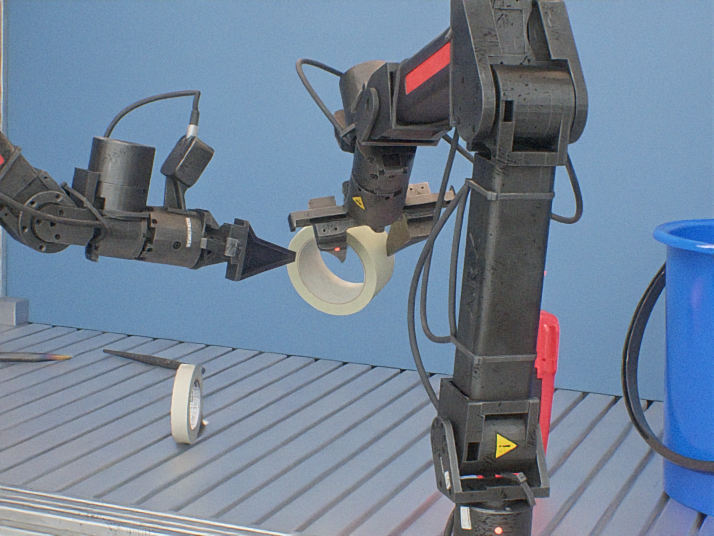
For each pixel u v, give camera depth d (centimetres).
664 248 189.3
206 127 209.3
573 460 163.7
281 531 127.7
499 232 112.1
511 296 113.9
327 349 207.3
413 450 164.9
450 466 115.6
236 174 208.6
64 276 220.4
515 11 115.1
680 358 148.2
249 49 205.5
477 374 114.9
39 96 217.9
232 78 207.0
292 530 137.4
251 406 180.6
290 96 204.3
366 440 168.0
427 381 123.4
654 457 166.3
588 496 151.2
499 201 111.5
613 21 187.9
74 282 220.0
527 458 117.5
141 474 153.5
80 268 219.3
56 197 143.5
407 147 140.6
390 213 146.5
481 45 110.6
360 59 200.1
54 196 142.5
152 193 213.6
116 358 202.6
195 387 165.8
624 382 157.9
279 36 203.7
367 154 139.7
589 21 188.9
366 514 143.6
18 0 217.1
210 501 144.4
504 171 111.0
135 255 148.4
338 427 172.9
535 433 117.0
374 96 134.1
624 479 157.6
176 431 160.4
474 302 114.6
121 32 212.0
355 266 204.2
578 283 193.8
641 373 192.5
